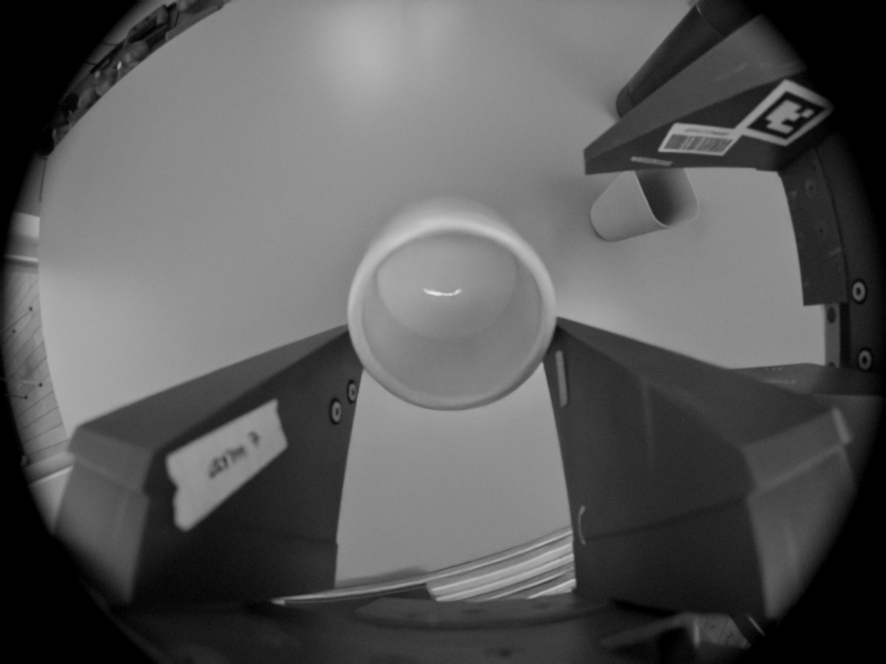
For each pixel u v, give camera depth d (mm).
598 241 294
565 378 83
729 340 305
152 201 271
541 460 297
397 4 277
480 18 282
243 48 270
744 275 305
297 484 57
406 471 292
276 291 283
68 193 258
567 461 79
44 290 260
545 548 279
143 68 259
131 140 265
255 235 280
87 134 256
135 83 259
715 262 302
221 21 264
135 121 264
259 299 282
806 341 316
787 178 66
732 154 68
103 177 264
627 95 249
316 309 285
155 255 274
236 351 282
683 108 57
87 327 269
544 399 296
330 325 286
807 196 57
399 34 279
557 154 291
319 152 281
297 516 55
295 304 284
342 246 285
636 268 297
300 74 276
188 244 276
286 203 281
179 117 269
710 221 301
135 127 264
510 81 286
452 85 284
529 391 295
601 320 296
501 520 298
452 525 296
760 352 309
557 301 294
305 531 57
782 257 309
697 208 197
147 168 269
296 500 56
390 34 279
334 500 75
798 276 312
